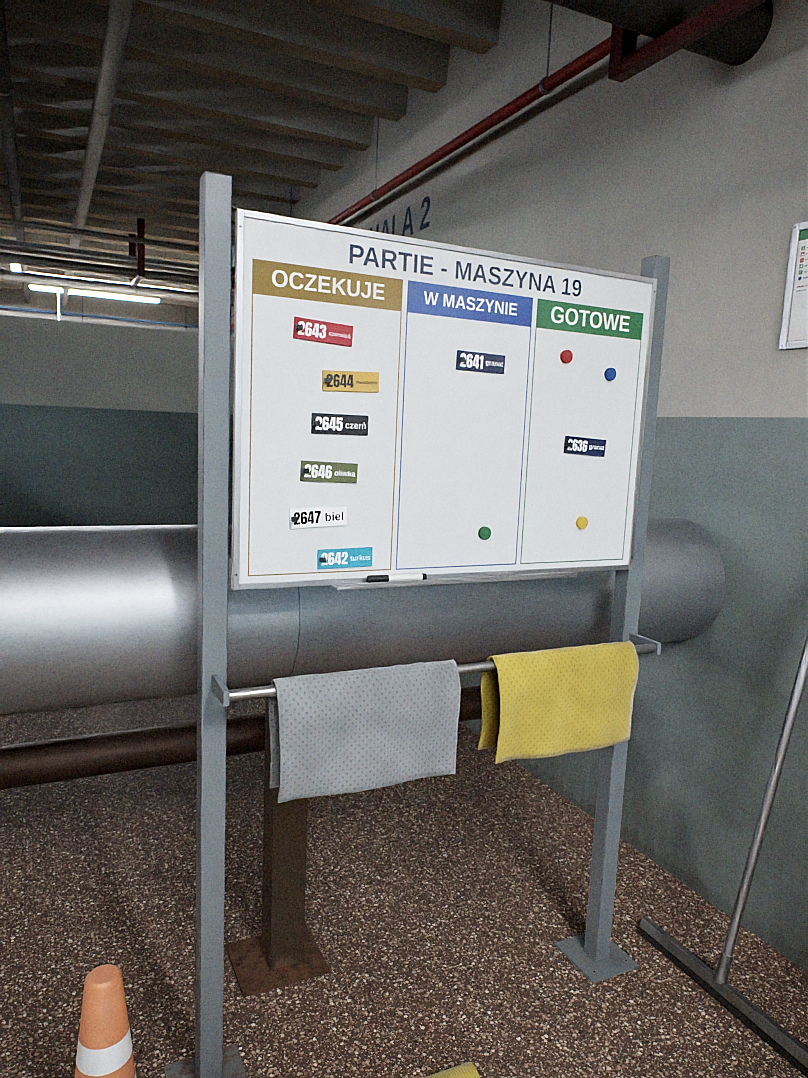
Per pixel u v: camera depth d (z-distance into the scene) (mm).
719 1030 1857
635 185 2595
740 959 2117
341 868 2470
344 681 1495
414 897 2334
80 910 2203
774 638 2145
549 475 1751
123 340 6929
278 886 1954
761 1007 1939
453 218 3711
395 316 1529
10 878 2340
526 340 1672
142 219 6516
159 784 2986
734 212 2234
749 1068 1748
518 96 2977
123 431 7041
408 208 4146
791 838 2110
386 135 4379
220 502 1444
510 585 1957
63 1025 1785
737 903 1949
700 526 2374
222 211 1370
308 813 2812
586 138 2816
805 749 2065
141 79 3979
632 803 2676
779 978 2048
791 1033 1858
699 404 2367
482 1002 1915
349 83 3979
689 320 2396
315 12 3404
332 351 1482
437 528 1642
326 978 1974
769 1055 1787
